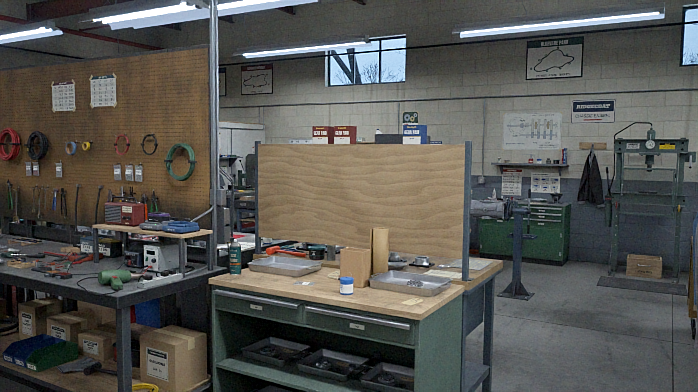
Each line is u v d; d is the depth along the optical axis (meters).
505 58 8.491
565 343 4.650
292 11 10.370
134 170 3.860
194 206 3.594
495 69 8.578
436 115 9.107
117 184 3.960
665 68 7.447
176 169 3.653
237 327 3.222
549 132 8.241
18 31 7.521
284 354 3.214
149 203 3.806
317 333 3.412
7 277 3.101
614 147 7.331
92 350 3.625
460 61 8.846
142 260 3.265
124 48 11.492
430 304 2.568
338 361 3.115
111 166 3.980
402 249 3.172
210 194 3.519
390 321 2.492
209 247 3.192
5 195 4.692
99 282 2.820
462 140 8.916
